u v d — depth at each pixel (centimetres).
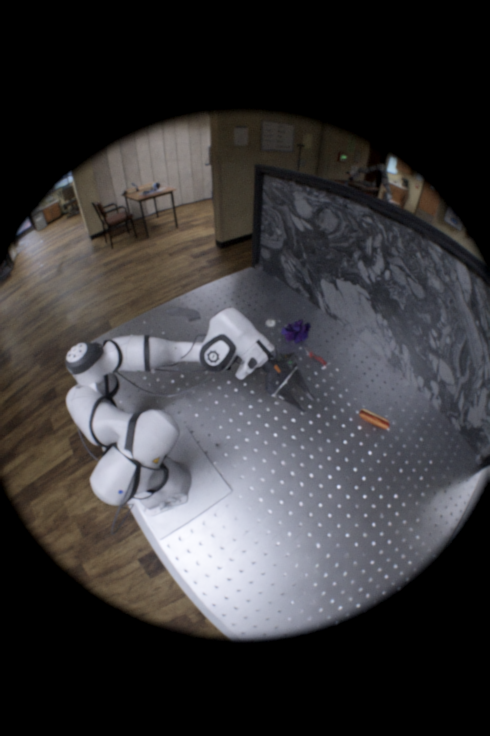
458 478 73.3
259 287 142.4
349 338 118.7
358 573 57.9
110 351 63.1
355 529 67.6
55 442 150.2
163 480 55.0
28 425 155.9
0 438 144.4
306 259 119.1
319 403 96.7
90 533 115.7
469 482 71.0
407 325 90.2
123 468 42.8
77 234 407.1
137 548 114.6
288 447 86.0
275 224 121.4
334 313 124.2
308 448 85.6
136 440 45.9
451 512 65.0
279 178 98.3
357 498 74.0
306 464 82.1
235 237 314.8
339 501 73.9
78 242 373.8
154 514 68.7
